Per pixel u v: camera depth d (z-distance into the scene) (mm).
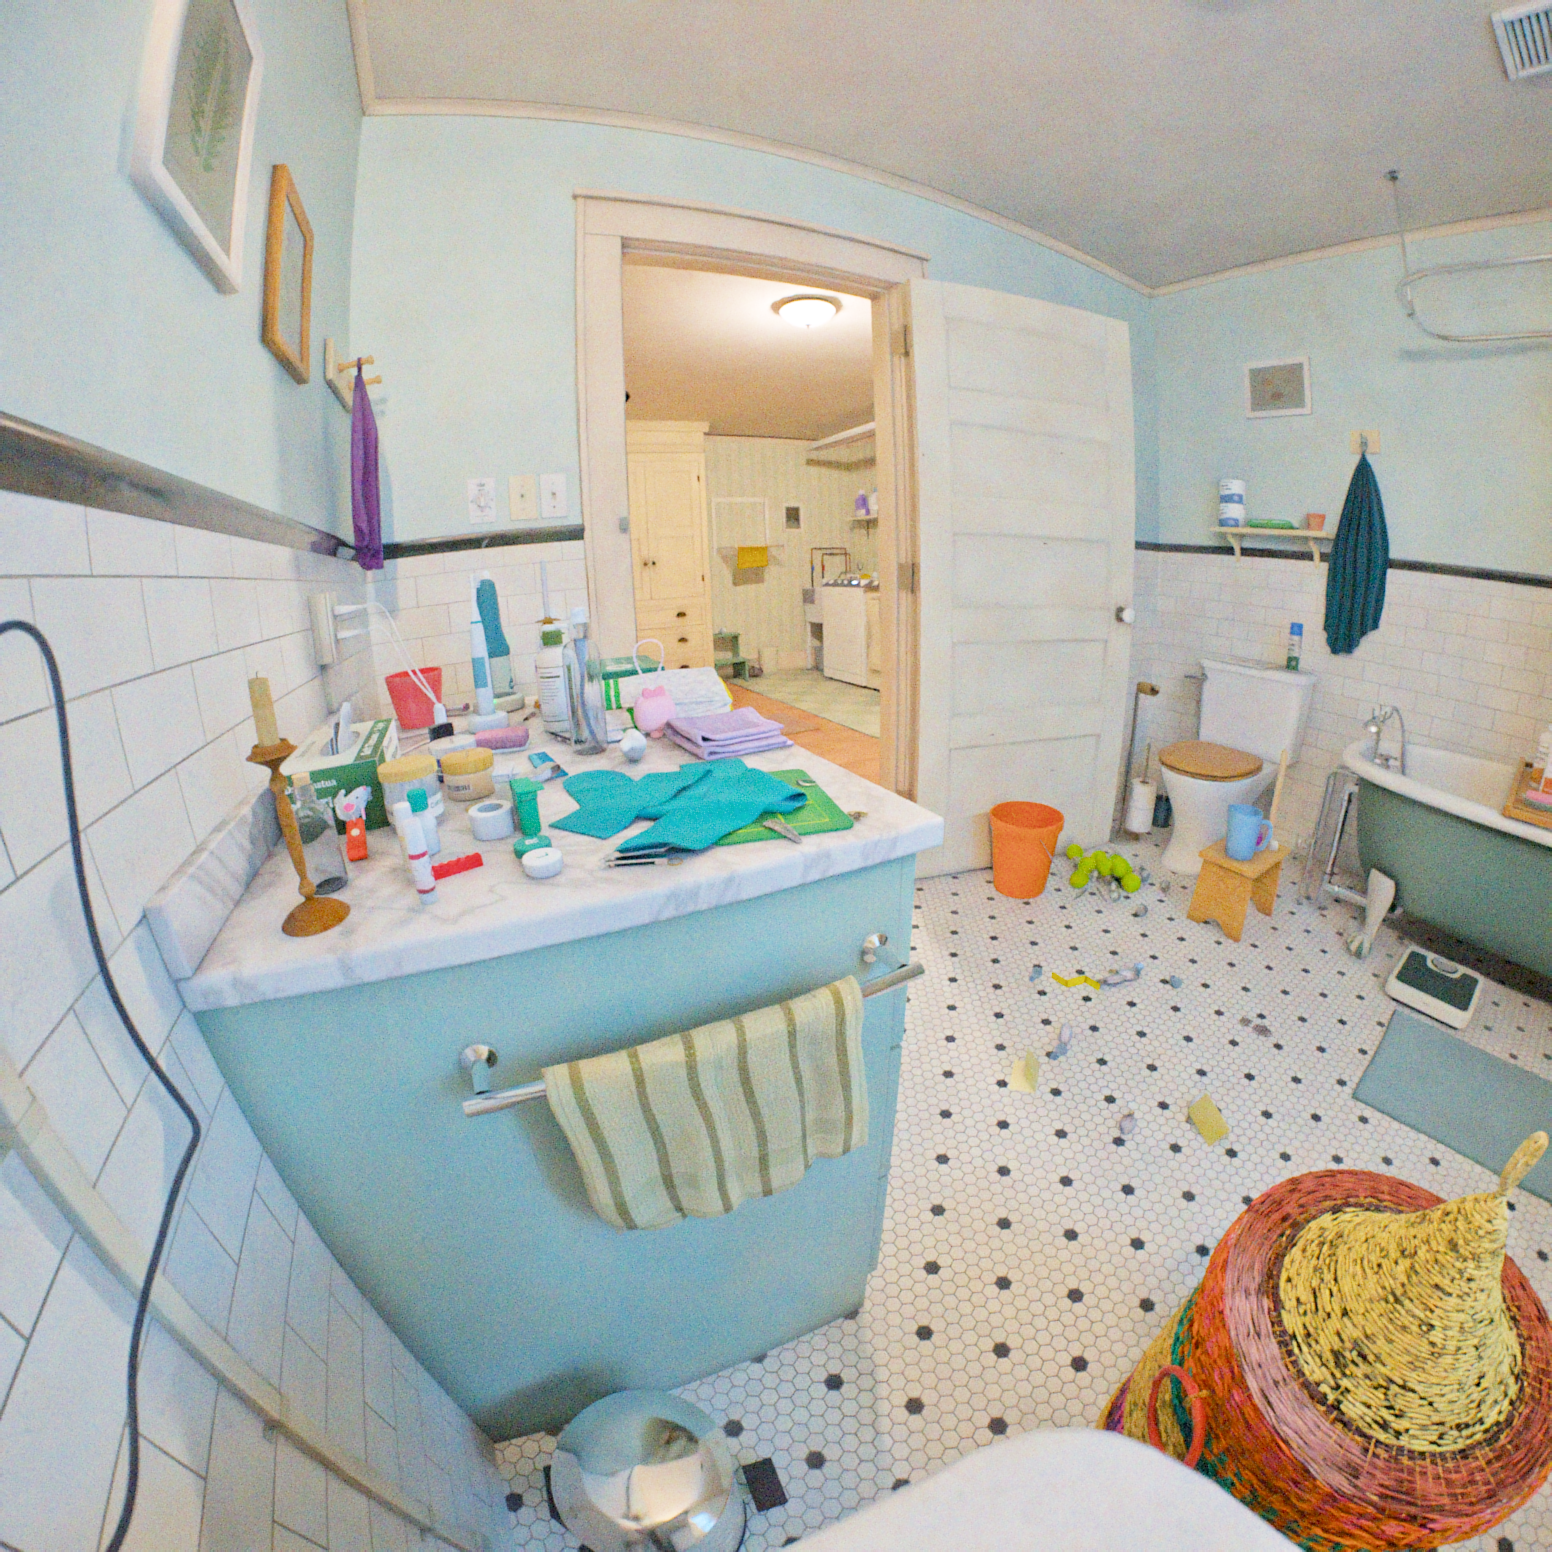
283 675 707
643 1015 512
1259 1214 476
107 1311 156
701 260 1541
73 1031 212
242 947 378
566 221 1320
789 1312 745
